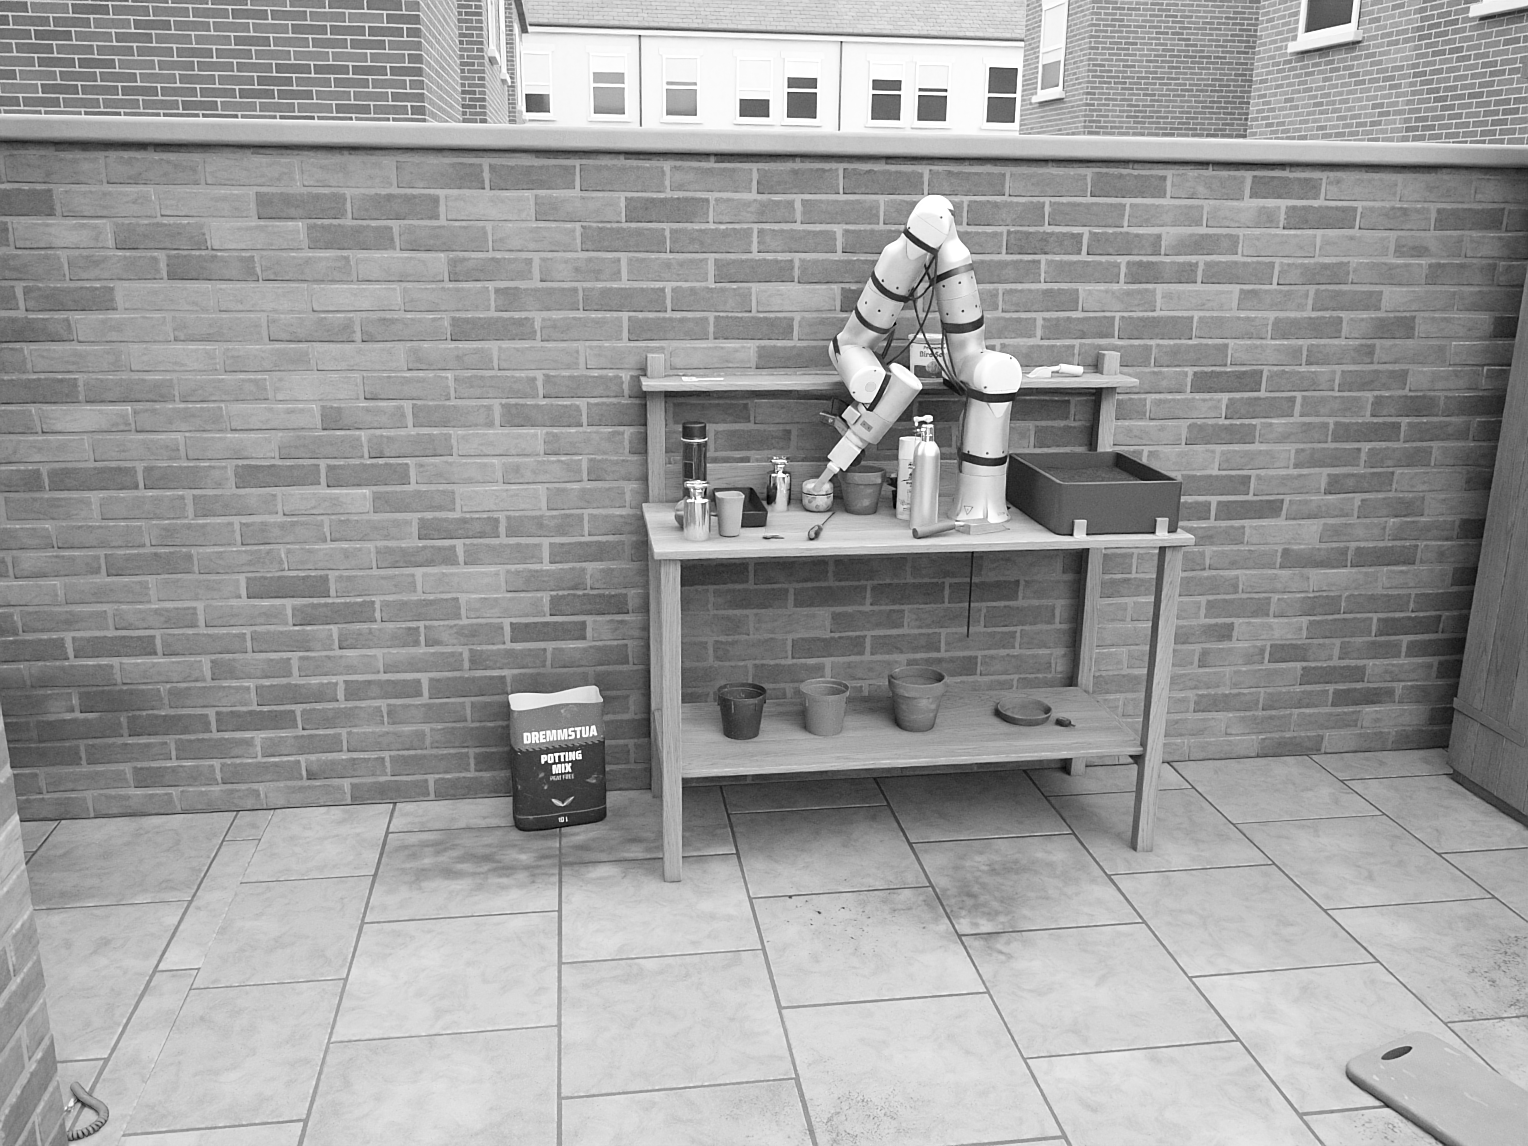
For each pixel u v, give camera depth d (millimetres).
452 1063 2588
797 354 3521
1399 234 3682
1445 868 3401
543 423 3470
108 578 3416
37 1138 2000
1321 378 3760
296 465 3407
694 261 3417
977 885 3288
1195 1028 2728
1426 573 3982
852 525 3287
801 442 3588
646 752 3764
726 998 2810
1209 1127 2437
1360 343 3750
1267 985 2883
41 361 3249
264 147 3193
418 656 3591
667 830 3244
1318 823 3639
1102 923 3122
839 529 3246
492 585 3569
